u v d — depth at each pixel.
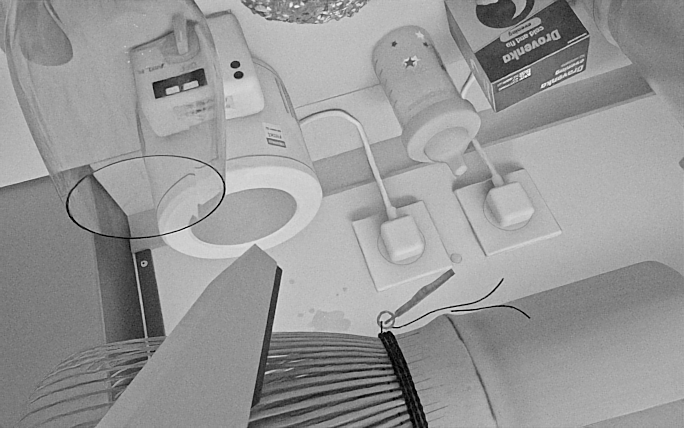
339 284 0.581
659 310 0.102
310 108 0.561
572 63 0.463
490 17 0.473
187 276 0.594
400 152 0.642
